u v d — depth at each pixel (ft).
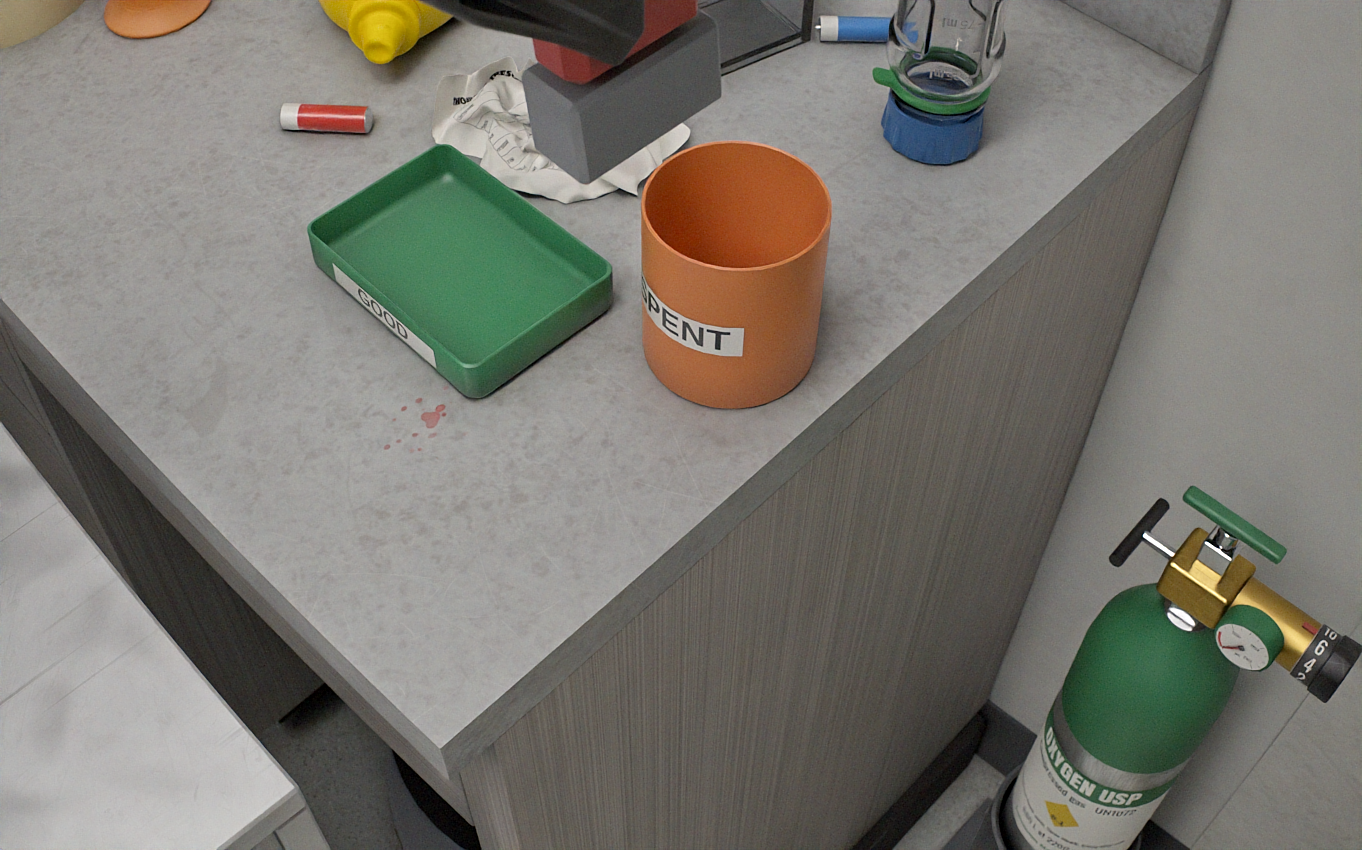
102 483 3.460
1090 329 3.109
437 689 1.885
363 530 2.040
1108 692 3.135
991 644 4.256
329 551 2.016
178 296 2.318
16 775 1.689
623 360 2.240
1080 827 3.554
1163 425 3.459
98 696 1.764
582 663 2.023
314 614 1.952
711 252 2.284
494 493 2.083
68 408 2.902
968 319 2.449
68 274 2.350
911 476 2.696
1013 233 2.426
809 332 2.137
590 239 2.403
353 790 4.898
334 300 2.314
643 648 2.164
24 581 1.868
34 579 1.871
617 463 2.119
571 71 1.220
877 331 2.283
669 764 2.575
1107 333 3.246
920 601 3.287
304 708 5.091
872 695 3.455
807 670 2.900
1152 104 2.653
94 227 2.421
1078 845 3.631
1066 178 2.515
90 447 3.361
